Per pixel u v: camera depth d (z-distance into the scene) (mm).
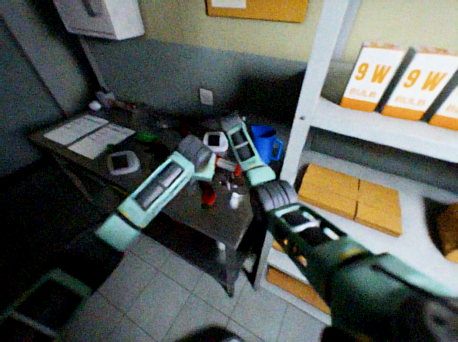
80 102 2309
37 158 2125
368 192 729
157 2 888
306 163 896
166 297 1297
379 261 219
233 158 994
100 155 1018
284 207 393
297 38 721
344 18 622
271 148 910
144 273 1403
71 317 272
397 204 689
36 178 2068
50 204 1829
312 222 330
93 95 2408
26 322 239
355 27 629
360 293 189
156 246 1547
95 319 1209
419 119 396
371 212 665
